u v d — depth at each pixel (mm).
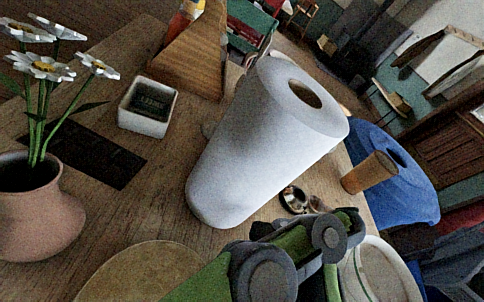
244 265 61
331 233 80
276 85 202
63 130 298
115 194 288
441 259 1126
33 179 166
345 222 89
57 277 218
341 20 4782
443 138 3119
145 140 362
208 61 449
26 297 202
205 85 491
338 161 676
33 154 152
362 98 4651
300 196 476
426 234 1721
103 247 248
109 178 293
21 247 181
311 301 75
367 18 4747
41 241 187
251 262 62
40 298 205
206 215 313
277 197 441
